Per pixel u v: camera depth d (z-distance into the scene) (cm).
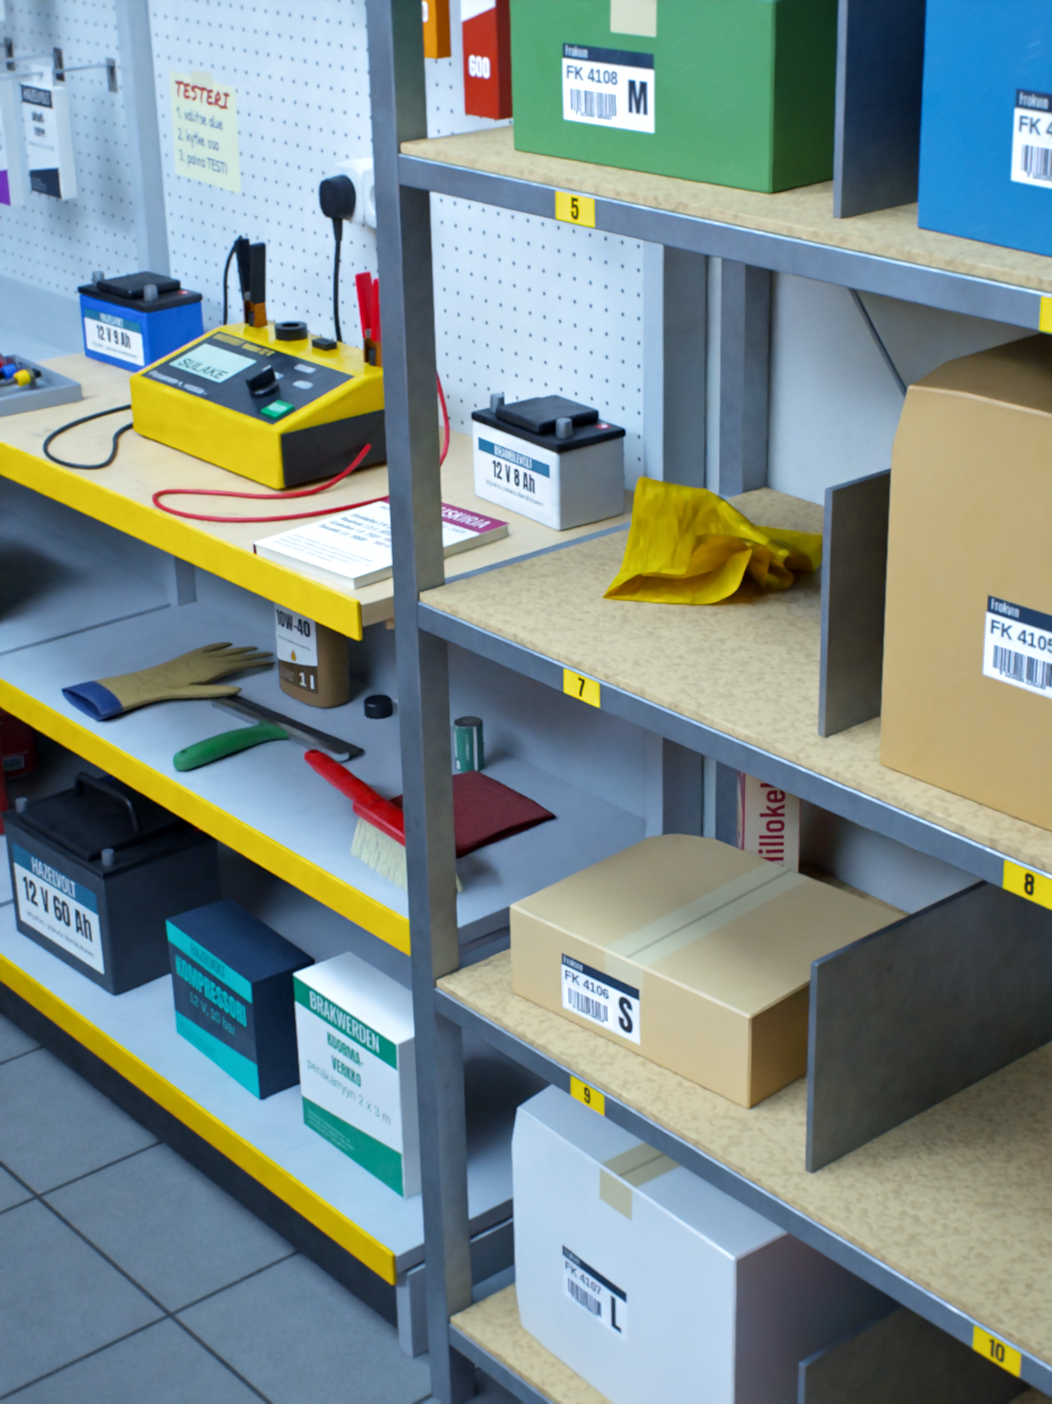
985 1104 207.6
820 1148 198.3
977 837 167.8
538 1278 237.4
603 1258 226.3
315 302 287.5
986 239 158.5
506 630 204.8
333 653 292.1
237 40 285.2
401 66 195.6
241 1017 277.7
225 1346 260.3
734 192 176.1
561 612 208.2
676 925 218.7
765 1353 216.2
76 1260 275.1
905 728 174.8
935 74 158.4
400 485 210.6
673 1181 220.2
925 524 167.7
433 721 219.4
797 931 217.2
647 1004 212.8
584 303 248.8
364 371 257.5
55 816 307.6
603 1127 228.6
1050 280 149.5
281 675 298.4
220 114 292.2
